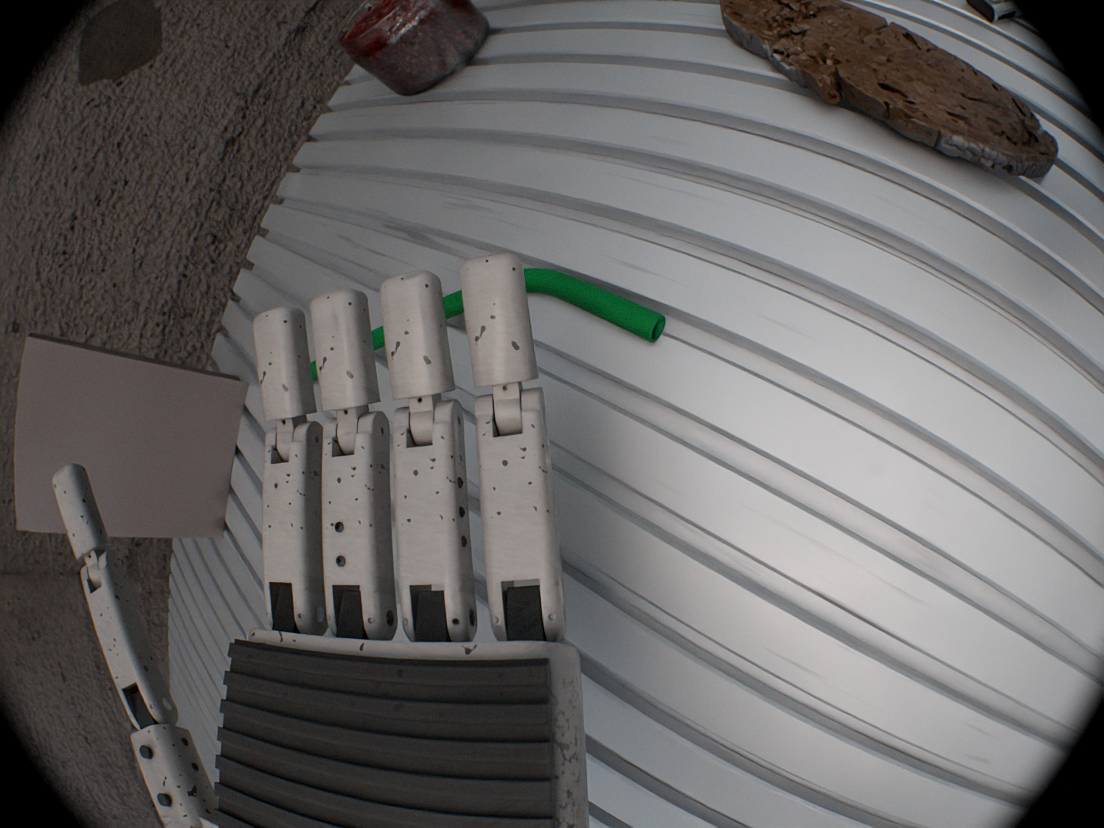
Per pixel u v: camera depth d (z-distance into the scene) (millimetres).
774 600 134
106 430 204
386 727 67
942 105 99
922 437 121
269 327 105
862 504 124
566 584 168
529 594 92
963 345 110
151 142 444
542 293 189
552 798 56
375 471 104
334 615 92
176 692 389
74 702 416
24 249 319
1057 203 83
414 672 73
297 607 94
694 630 145
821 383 142
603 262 177
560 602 90
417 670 73
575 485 173
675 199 166
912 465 117
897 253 133
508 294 99
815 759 113
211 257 655
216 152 552
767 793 118
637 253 171
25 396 142
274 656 76
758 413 144
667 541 154
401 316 101
